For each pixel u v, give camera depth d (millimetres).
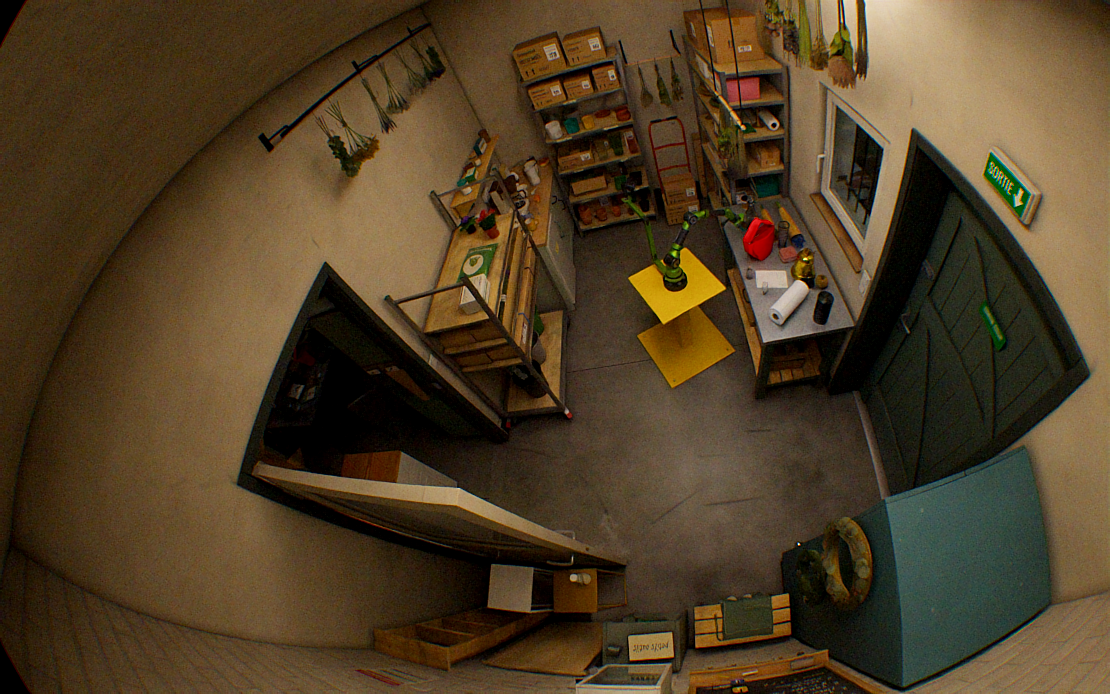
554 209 3787
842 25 936
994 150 595
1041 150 411
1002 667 268
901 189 1229
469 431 3376
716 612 1775
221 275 1107
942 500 699
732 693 899
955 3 457
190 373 940
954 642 467
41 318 181
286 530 1203
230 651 644
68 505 349
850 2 996
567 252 3932
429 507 927
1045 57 238
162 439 781
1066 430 451
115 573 438
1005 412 943
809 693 710
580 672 1385
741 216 2715
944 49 631
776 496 2407
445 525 1383
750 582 2144
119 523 527
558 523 2796
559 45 2819
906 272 1564
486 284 2350
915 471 1720
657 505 2657
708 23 1998
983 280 1027
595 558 1952
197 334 986
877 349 2136
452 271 2628
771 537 2265
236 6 167
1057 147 344
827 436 2496
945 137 837
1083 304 379
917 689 444
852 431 2438
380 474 2566
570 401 3365
